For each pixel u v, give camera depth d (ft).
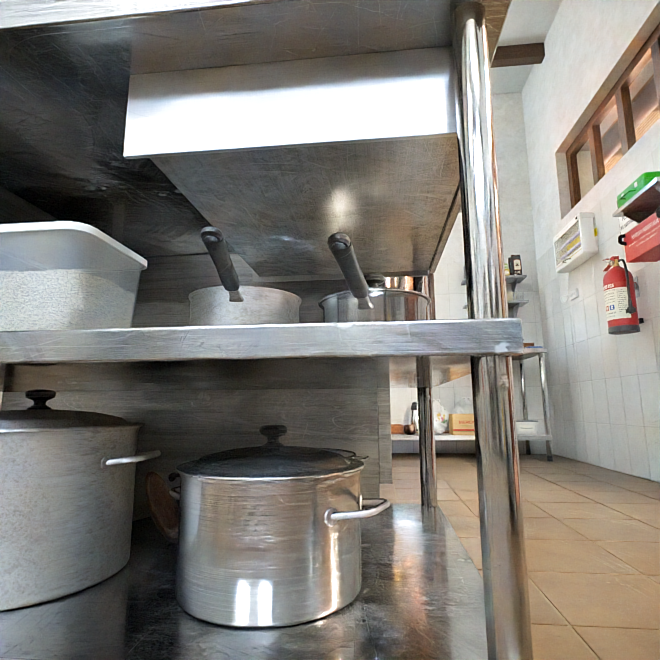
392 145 1.838
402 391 14.090
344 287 3.940
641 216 8.119
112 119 2.204
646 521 5.464
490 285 1.397
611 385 9.832
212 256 1.885
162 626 1.543
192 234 3.667
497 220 1.444
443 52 1.763
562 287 12.315
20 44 1.748
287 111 1.796
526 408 13.338
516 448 1.331
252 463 1.687
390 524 2.870
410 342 1.375
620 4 9.135
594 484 8.071
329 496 1.671
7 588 1.668
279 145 1.778
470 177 1.476
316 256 3.182
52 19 1.657
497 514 1.288
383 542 2.488
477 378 1.380
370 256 3.188
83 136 2.340
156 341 1.468
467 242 1.463
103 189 2.906
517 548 1.270
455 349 1.356
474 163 1.475
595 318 10.483
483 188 1.452
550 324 13.237
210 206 2.385
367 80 1.779
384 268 3.466
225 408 3.876
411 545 2.432
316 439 3.745
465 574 2.007
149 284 4.153
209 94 1.850
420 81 1.753
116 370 1.814
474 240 1.439
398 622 1.562
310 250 3.060
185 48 1.771
